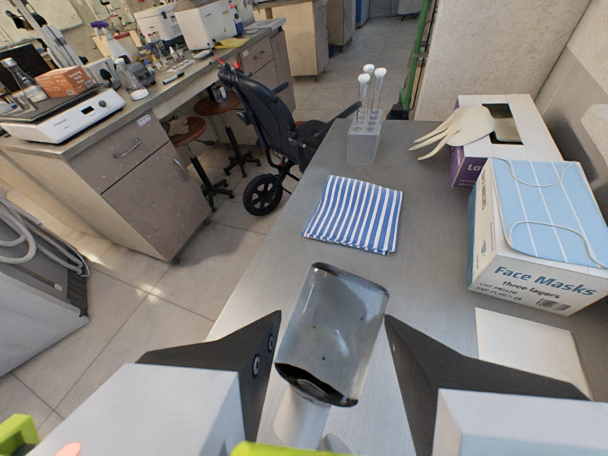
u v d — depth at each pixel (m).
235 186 1.983
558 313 0.281
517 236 0.263
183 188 1.409
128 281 1.506
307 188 0.508
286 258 0.398
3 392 1.176
